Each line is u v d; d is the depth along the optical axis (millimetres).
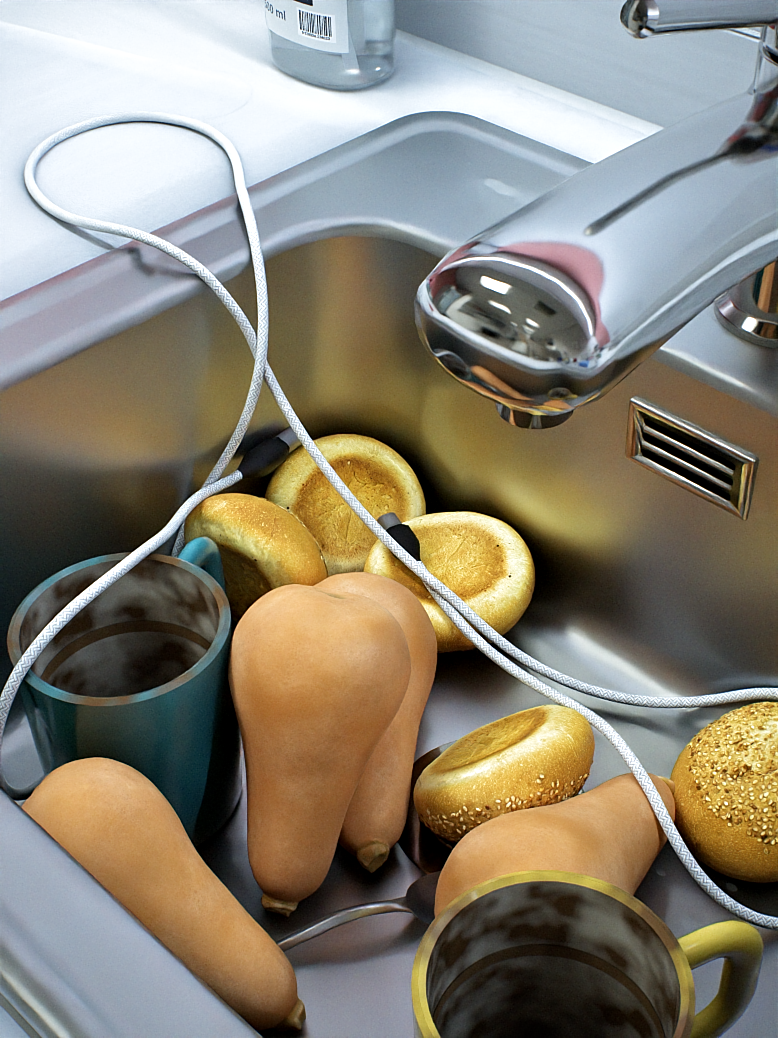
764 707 598
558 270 413
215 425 676
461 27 790
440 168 704
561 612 689
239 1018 369
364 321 696
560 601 690
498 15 768
